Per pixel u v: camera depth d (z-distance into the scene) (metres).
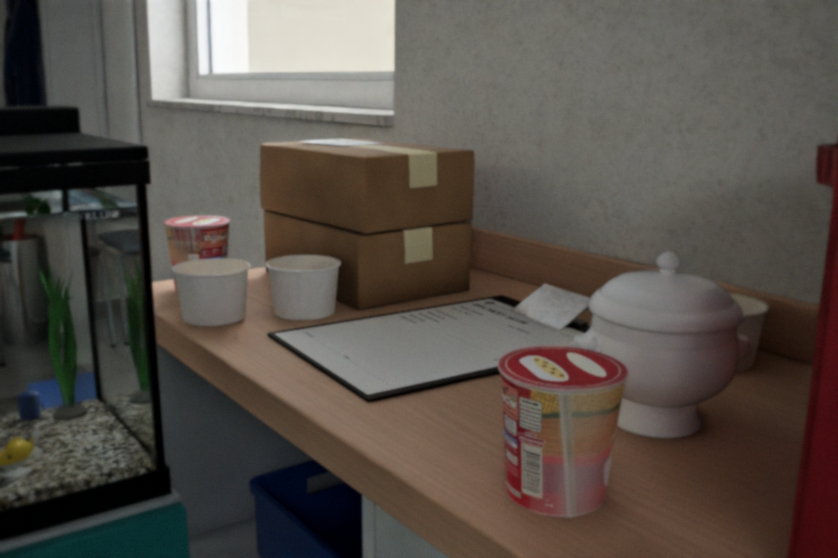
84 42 3.282
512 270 1.184
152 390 0.812
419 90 1.333
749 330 0.801
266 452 1.290
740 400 0.740
